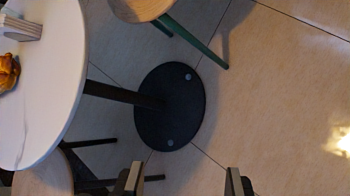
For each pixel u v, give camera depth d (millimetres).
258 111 1469
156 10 1234
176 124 1655
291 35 1437
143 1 1275
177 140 1652
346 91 1284
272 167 1398
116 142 1896
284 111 1406
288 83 1414
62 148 1635
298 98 1382
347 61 1297
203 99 1614
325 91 1327
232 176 228
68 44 1043
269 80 1462
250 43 1538
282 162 1378
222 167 1523
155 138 1722
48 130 1035
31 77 1129
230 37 1599
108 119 1956
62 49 1057
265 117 1447
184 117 1639
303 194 1313
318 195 1282
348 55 1298
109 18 2083
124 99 1498
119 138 1888
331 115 1301
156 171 1717
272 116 1431
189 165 1617
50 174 1425
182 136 1640
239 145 1493
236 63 1562
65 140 2139
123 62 1959
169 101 1680
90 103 2061
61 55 1055
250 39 1541
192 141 1628
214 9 1672
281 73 1437
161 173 1698
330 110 1306
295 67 1408
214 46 1640
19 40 1188
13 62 1160
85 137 2041
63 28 1071
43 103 1069
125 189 208
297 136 1361
